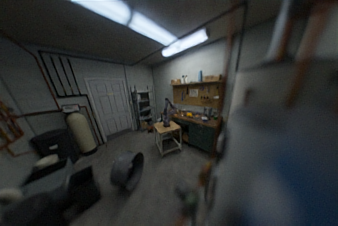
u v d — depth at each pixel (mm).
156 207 1129
